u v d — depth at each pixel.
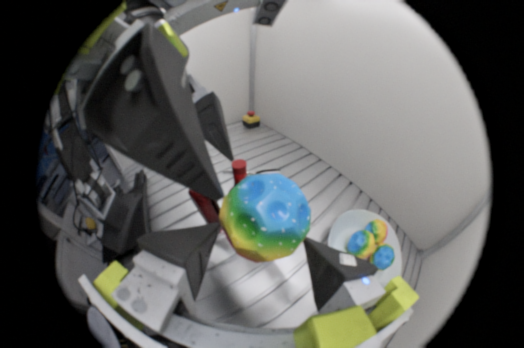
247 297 0.186
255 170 0.423
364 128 0.295
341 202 0.349
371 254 0.207
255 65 0.496
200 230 0.071
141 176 0.325
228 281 0.206
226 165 0.434
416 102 0.122
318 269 0.065
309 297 0.185
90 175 0.099
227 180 0.394
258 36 0.364
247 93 0.617
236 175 0.169
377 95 0.211
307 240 0.092
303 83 0.380
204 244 0.059
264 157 0.472
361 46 0.151
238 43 0.379
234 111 0.649
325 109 0.373
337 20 0.130
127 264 0.168
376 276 0.187
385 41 0.085
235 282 0.214
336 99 0.322
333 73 0.276
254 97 0.634
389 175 0.278
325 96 0.346
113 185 0.643
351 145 0.358
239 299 0.182
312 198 0.361
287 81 0.426
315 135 0.461
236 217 0.072
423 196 0.184
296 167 0.444
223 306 0.168
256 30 0.344
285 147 0.528
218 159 0.455
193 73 0.384
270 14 0.055
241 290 0.196
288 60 0.361
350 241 0.228
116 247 0.149
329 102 0.347
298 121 0.494
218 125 0.094
